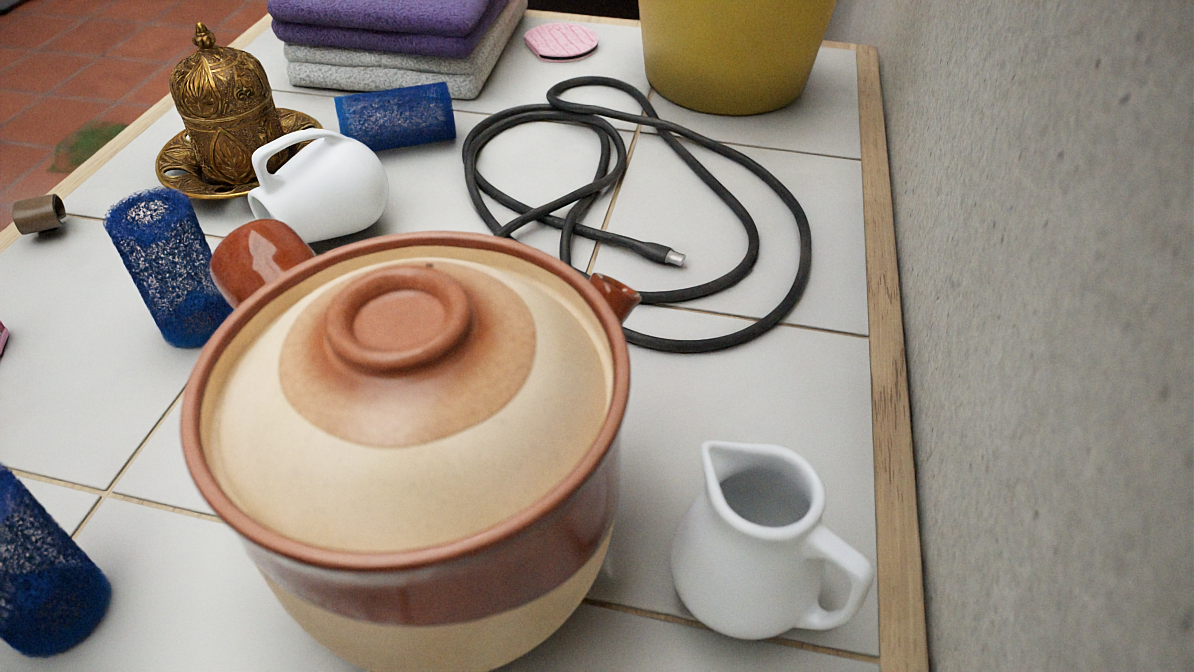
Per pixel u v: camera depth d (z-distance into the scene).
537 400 0.252
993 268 0.347
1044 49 0.323
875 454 0.408
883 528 0.376
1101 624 0.211
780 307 0.474
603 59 0.722
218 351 0.278
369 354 0.238
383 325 0.257
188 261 0.421
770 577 0.292
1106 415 0.228
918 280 0.478
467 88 0.654
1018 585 0.268
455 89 0.656
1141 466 0.205
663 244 0.528
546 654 0.330
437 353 0.242
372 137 0.615
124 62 2.371
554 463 0.251
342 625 0.256
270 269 0.332
